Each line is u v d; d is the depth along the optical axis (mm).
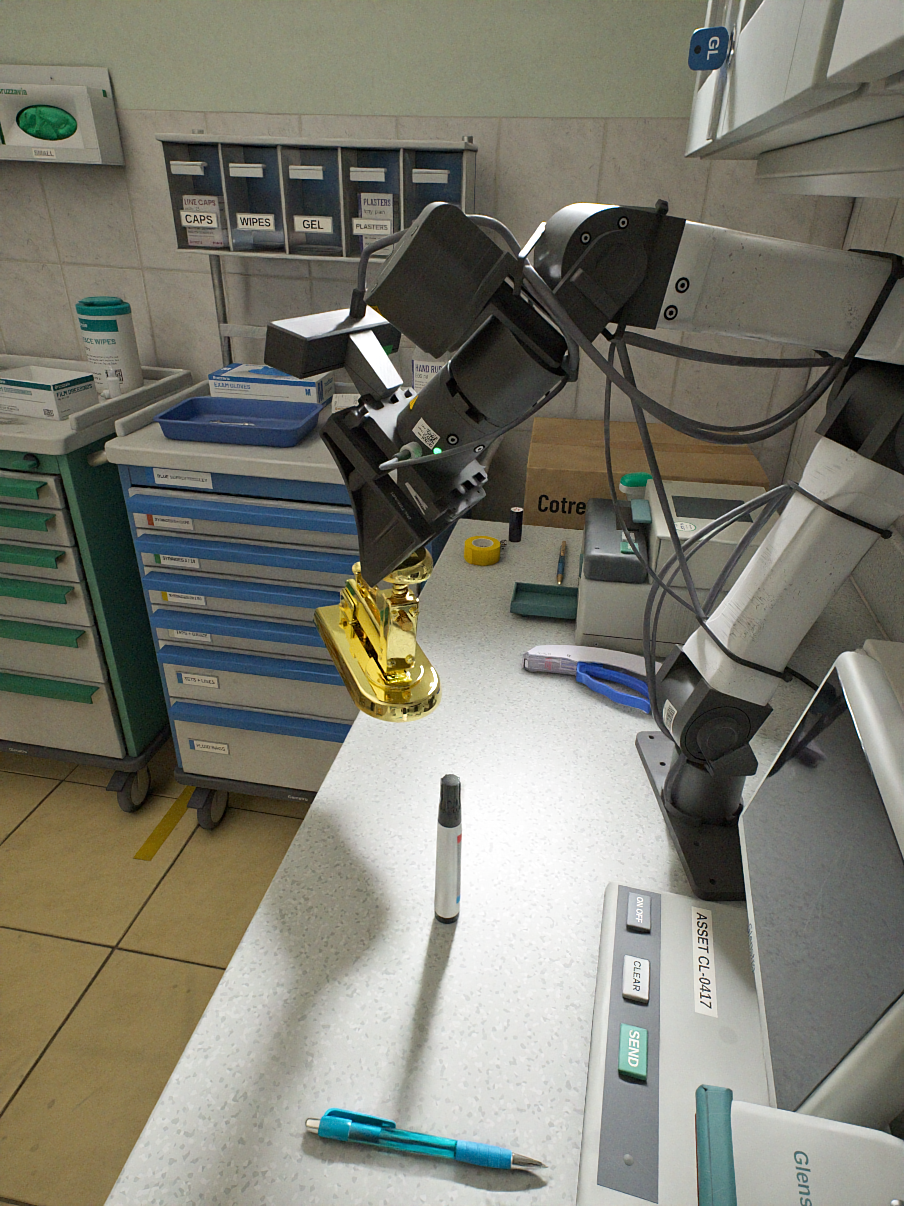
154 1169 436
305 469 1324
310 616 1478
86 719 1749
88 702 1673
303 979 537
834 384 555
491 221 473
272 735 1646
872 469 510
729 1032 489
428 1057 492
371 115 1519
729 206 1470
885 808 352
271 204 1538
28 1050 1396
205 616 1515
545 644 935
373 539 535
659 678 644
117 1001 1477
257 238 1573
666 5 1353
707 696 584
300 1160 441
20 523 1478
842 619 1007
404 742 764
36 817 1890
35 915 1643
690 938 547
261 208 1545
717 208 1475
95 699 1713
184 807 1925
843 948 348
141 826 1868
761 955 426
